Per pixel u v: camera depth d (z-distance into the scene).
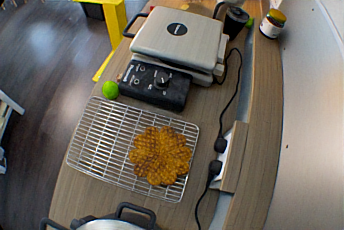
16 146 1.280
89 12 1.818
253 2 0.875
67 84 1.560
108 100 0.556
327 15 0.267
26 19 1.924
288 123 0.424
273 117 0.458
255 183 0.391
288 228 0.265
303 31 0.400
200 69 0.521
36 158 1.279
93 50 1.721
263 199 0.378
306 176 0.285
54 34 1.792
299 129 0.365
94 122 0.543
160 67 0.547
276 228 0.304
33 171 1.232
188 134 0.557
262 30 0.562
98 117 0.532
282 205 0.325
